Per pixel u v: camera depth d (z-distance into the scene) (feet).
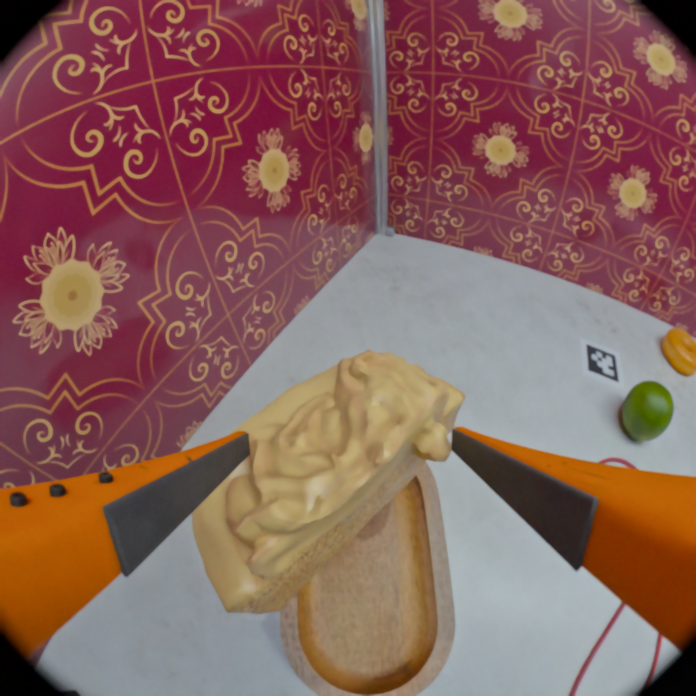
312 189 1.185
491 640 0.486
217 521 0.280
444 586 0.550
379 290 1.517
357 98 1.183
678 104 0.482
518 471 0.172
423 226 1.819
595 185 1.076
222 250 0.882
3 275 0.311
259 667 0.469
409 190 1.685
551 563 0.605
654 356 1.077
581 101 0.823
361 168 1.487
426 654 0.449
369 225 1.833
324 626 0.544
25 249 0.343
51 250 0.403
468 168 1.410
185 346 0.867
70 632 0.390
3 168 0.228
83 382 0.560
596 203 1.135
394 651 0.485
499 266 1.646
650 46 0.373
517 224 1.489
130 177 0.513
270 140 0.862
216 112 0.631
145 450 0.798
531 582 0.581
